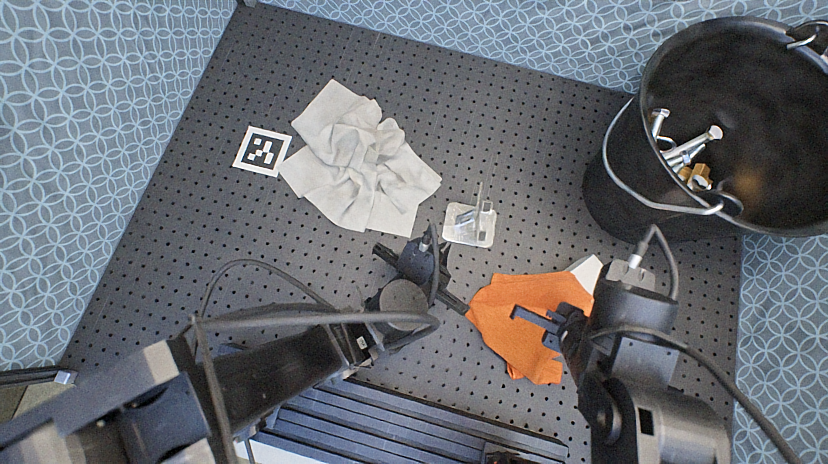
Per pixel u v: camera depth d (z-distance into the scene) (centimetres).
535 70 77.8
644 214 54.8
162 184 69.8
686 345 28.7
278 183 70.3
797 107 52.7
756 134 58.3
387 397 57.4
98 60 54.6
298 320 23.9
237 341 62.9
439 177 71.1
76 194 56.7
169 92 68.9
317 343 37.5
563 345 39.7
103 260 64.7
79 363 61.6
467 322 64.5
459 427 57.2
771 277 61.4
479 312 61.0
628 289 31.4
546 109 76.0
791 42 49.3
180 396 21.7
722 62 54.4
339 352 40.1
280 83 75.8
